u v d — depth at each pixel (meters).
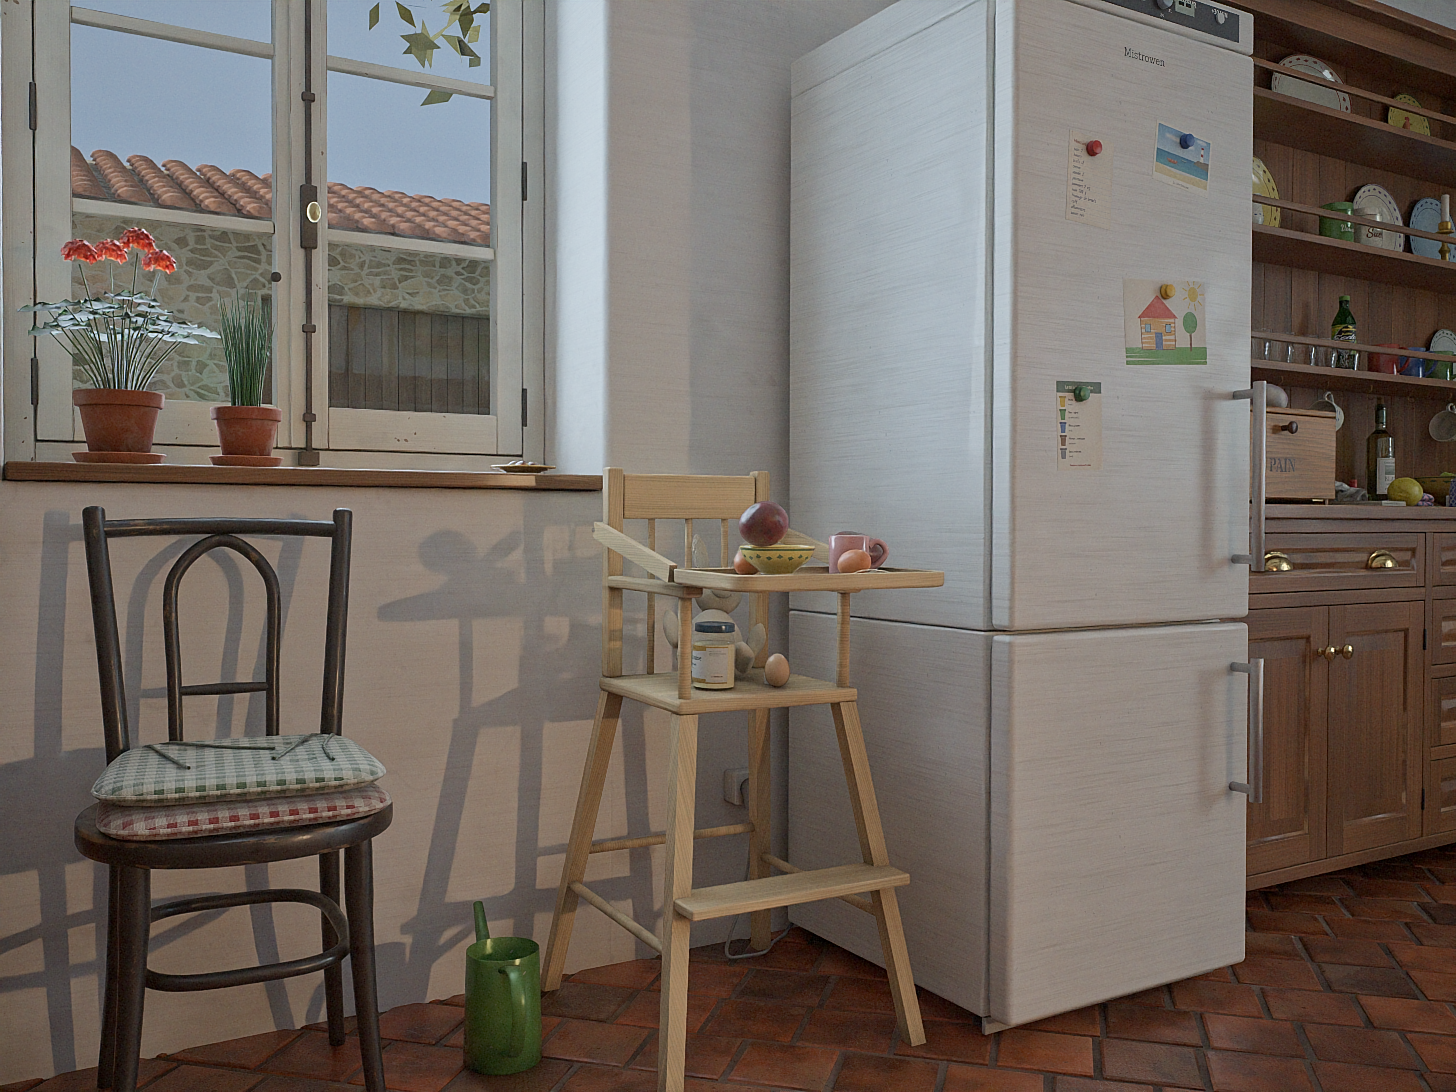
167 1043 2.009
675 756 1.928
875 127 2.295
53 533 1.914
